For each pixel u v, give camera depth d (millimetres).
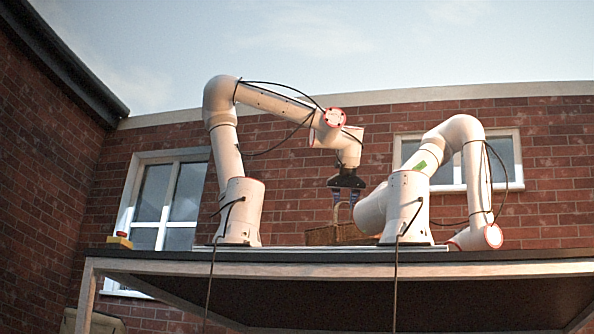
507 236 2839
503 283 1443
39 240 2912
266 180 3256
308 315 2068
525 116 3138
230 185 1445
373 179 3129
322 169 3218
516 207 2901
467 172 1595
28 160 2825
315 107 1650
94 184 3526
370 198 1461
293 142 3342
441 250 1264
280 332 2494
